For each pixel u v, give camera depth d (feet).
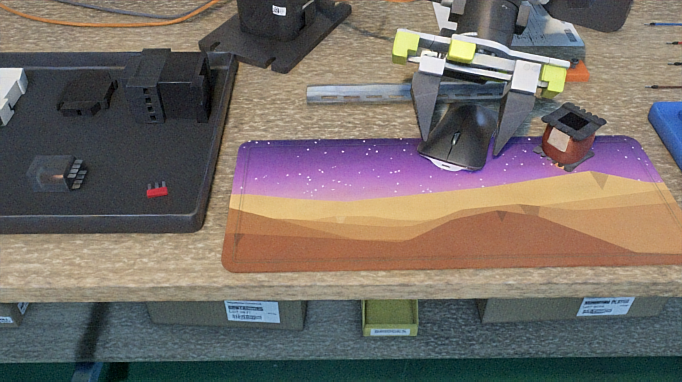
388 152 1.978
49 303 4.052
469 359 4.406
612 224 1.742
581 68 2.320
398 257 1.647
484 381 4.277
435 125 2.103
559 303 3.834
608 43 2.527
